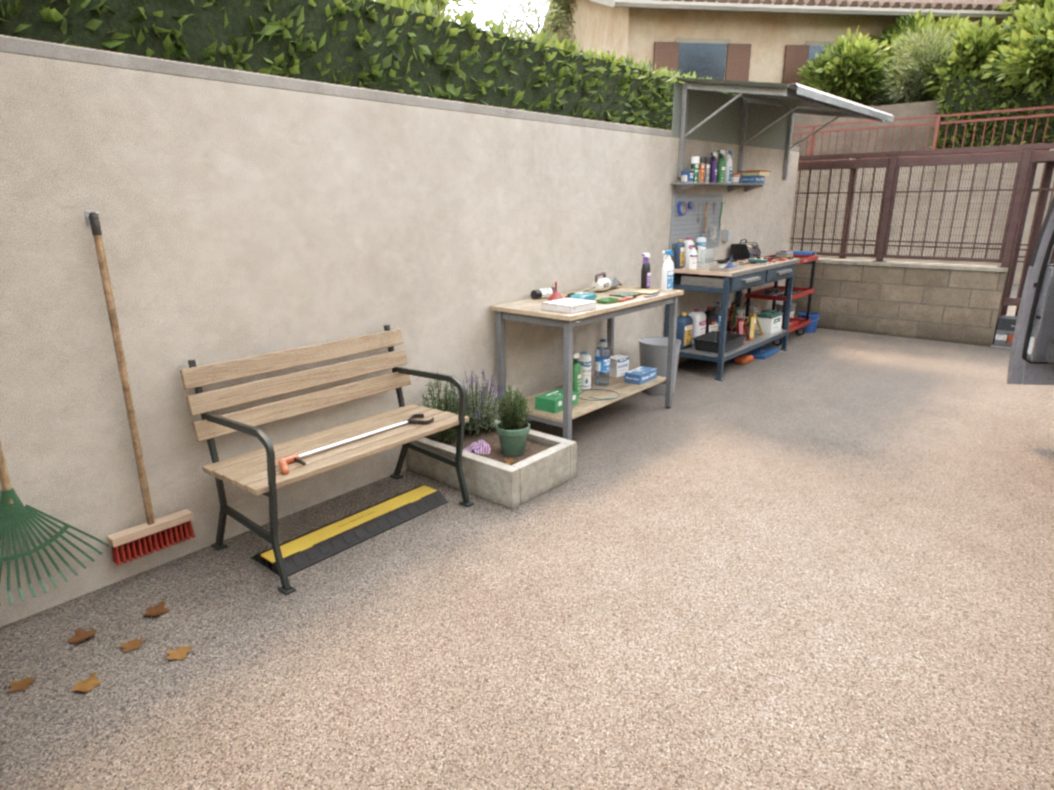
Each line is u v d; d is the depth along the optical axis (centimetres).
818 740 189.9
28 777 180.8
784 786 175.3
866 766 181.5
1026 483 355.9
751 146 646.9
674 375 513.9
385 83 380.0
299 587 264.9
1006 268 646.0
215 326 282.1
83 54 232.1
